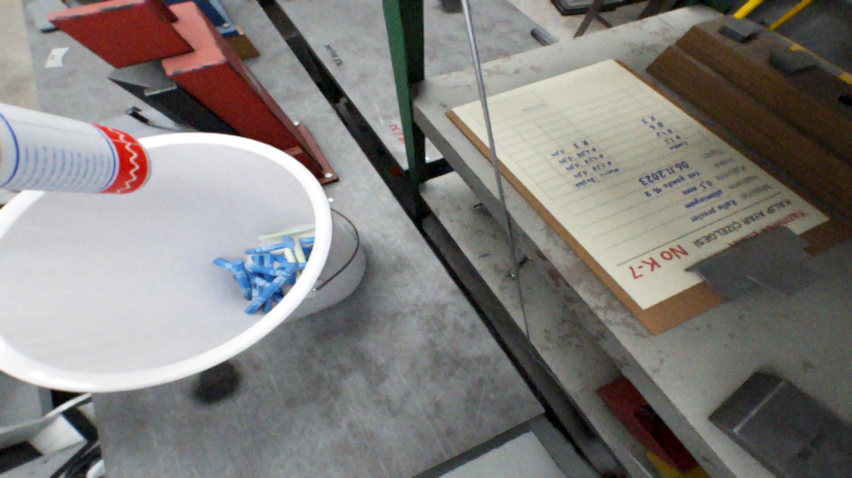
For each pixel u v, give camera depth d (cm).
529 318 45.2
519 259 49.0
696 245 21.1
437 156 53.9
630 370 19.7
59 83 60.8
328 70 63.2
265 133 37.0
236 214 37.9
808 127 21.9
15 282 20.6
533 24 69.5
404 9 20.6
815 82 21.5
